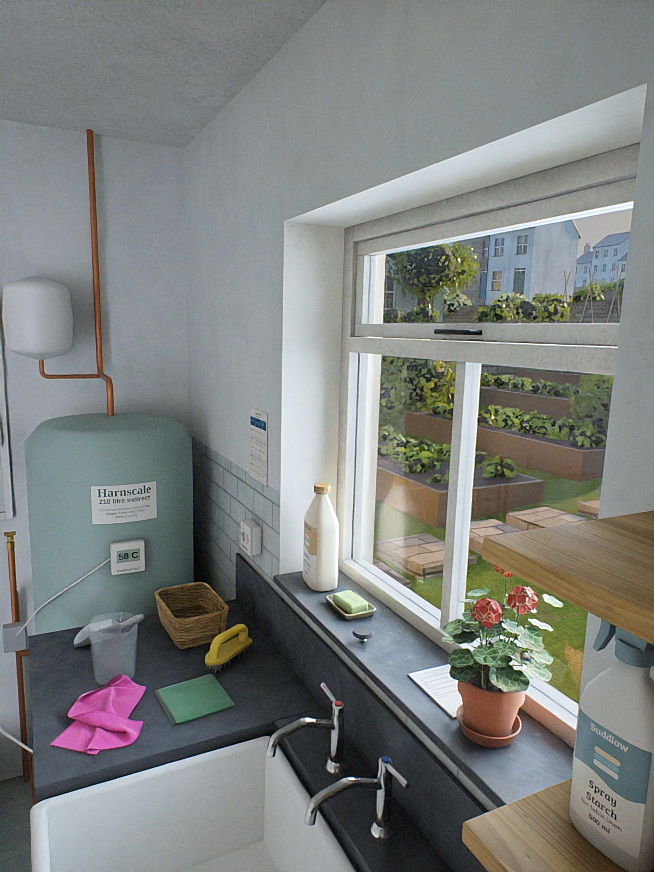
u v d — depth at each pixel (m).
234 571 2.076
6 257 2.147
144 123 2.069
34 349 2.038
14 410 2.240
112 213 2.272
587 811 0.599
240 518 1.986
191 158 2.261
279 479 1.663
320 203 1.352
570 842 0.602
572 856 0.586
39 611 2.028
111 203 2.265
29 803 2.335
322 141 1.328
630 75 0.674
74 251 2.238
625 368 0.698
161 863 1.312
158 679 1.567
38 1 1.312
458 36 0.919
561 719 1.039
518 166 0.988
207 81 1.703
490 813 0.635
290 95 1.460
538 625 1.018
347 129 1.229
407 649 1.316
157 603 1.829
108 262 2.294
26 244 2.167
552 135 0.833
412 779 1.127
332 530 1.566
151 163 2.302
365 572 1.646
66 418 2.079
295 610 1.613
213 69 1.623
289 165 1.488
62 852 1.211
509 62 0.831
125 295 2.340
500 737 1.001
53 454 1.868
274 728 1.412
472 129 0.903
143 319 2.384
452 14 0.929
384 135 1.111
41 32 1.450
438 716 1.089
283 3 1.288
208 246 2.133
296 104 1.434
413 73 1.023
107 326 2.331
